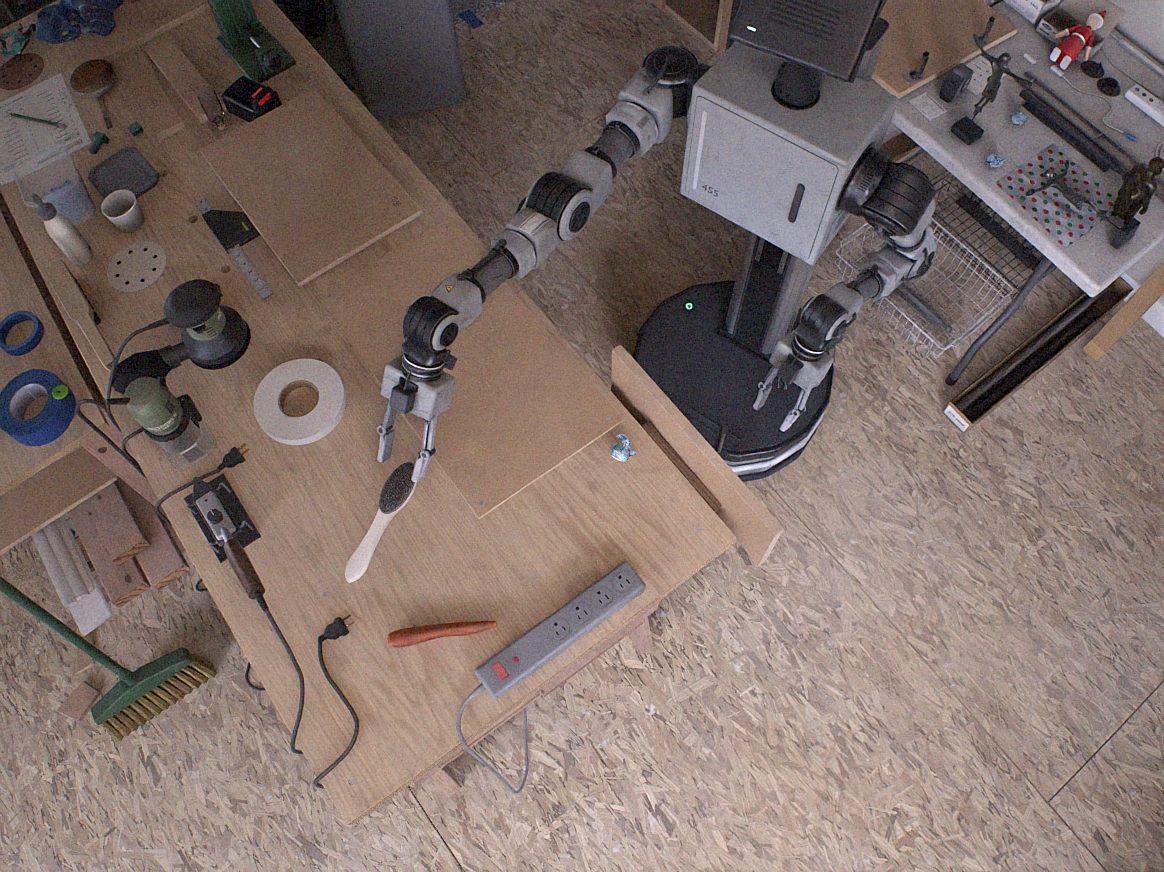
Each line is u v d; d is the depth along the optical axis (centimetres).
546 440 156.0
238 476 153.5
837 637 227.8
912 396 257.5
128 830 206.4
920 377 260.2
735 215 162.6
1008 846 205.4
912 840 206.5
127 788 210.7
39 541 203.3
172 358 158.0
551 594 144.9
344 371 162.4
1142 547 237.6
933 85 210.4
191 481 152.3
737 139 146.9
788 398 227.7
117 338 165.6
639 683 223.0
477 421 157.5
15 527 182.6
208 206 177.6
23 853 203.2
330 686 138.4
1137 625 228.2
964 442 251.3
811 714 219.5
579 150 147.7
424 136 299.8
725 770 213.9
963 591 232.7
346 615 143.2
